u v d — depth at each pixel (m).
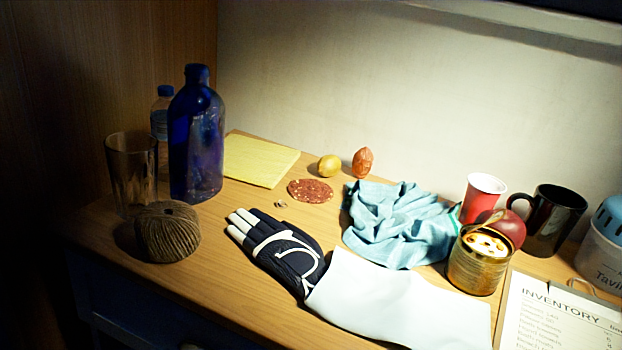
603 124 0.717
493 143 0.805
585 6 0.731
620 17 0.718
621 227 0.639
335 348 0.516
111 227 0.649
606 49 0.672
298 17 0.859
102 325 0.711
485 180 0.783
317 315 0.557
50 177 0.676
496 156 0.813
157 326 0.653
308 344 0.515
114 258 0.594
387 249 0.688
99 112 0.721
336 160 0.864
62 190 0.705
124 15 0.701
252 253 0.624
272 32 0.897
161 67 0.818
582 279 0.691
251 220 0.691
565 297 0.648
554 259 0.745
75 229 0.633
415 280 0.615
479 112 0.792
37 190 0.663
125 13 0.702
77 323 0.844
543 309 0.623
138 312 0.659
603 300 0.647
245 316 0.538
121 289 0.635
